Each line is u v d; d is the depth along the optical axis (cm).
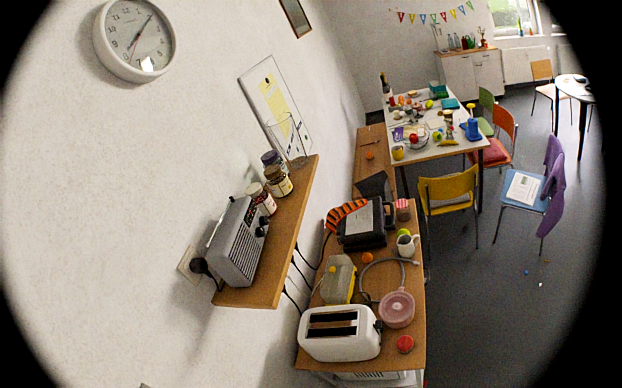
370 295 106.7
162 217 60.6
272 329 91.7
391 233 128.2
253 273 68.3
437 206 180.5
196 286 64.7
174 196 65.4
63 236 36.4
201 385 55.8
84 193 42.3
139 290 49.8
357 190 234.0
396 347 83.6
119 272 46.4
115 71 49.8
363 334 76.1
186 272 62.7
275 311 96.3
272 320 93.1
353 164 266.6
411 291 99.5
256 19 127.9
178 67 72.2
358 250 126.5
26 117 30.3
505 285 148.3
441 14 306.5
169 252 60.3
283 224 82.9
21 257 27.1
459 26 310.1
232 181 89.3
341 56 362.9
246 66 110.4
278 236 79.4
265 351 84.6
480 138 169.9
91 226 42.7
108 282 43.3
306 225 136.7
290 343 100.3
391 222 122.0
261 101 114.5
